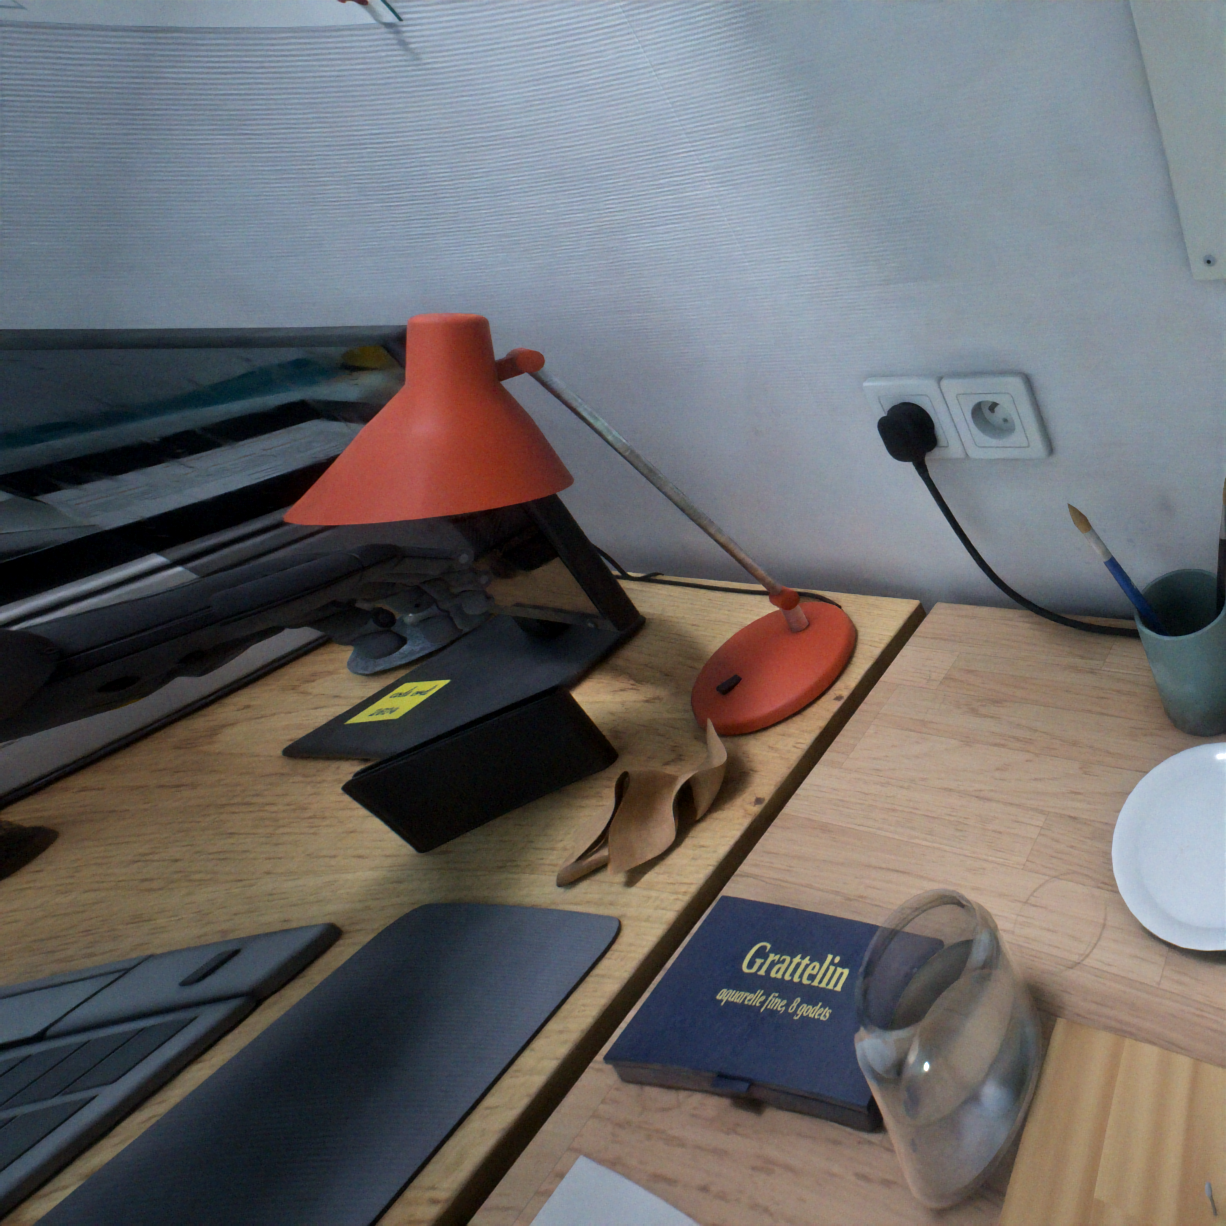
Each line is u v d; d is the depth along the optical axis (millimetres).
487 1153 555
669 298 774
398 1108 589
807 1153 489
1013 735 676
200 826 859
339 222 868
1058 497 732
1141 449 671
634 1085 544
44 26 819
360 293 923
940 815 627
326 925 698
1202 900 525
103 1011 713
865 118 603
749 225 694
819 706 754
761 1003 528
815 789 675
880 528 840
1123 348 627
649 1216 499
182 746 967
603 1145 530
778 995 528
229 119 827
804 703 752
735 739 744
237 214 900
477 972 634
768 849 639
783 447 828
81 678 527
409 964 660
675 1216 494
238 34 766
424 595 696
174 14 768
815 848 629
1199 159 522
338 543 846
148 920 789
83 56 828
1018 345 661
